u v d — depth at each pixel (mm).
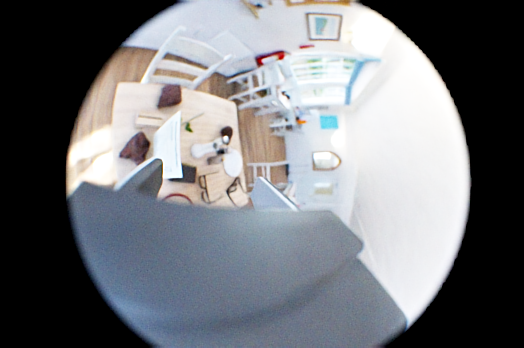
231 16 327
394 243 1190
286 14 346
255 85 1478
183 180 403
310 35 613
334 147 4048
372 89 1529
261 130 2750
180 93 293
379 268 1384
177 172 223
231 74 1439
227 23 413
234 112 694
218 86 1367
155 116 252
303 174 4807
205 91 1181
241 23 451
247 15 348
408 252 750
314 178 4661
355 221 3729
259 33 639
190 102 397
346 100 2753
